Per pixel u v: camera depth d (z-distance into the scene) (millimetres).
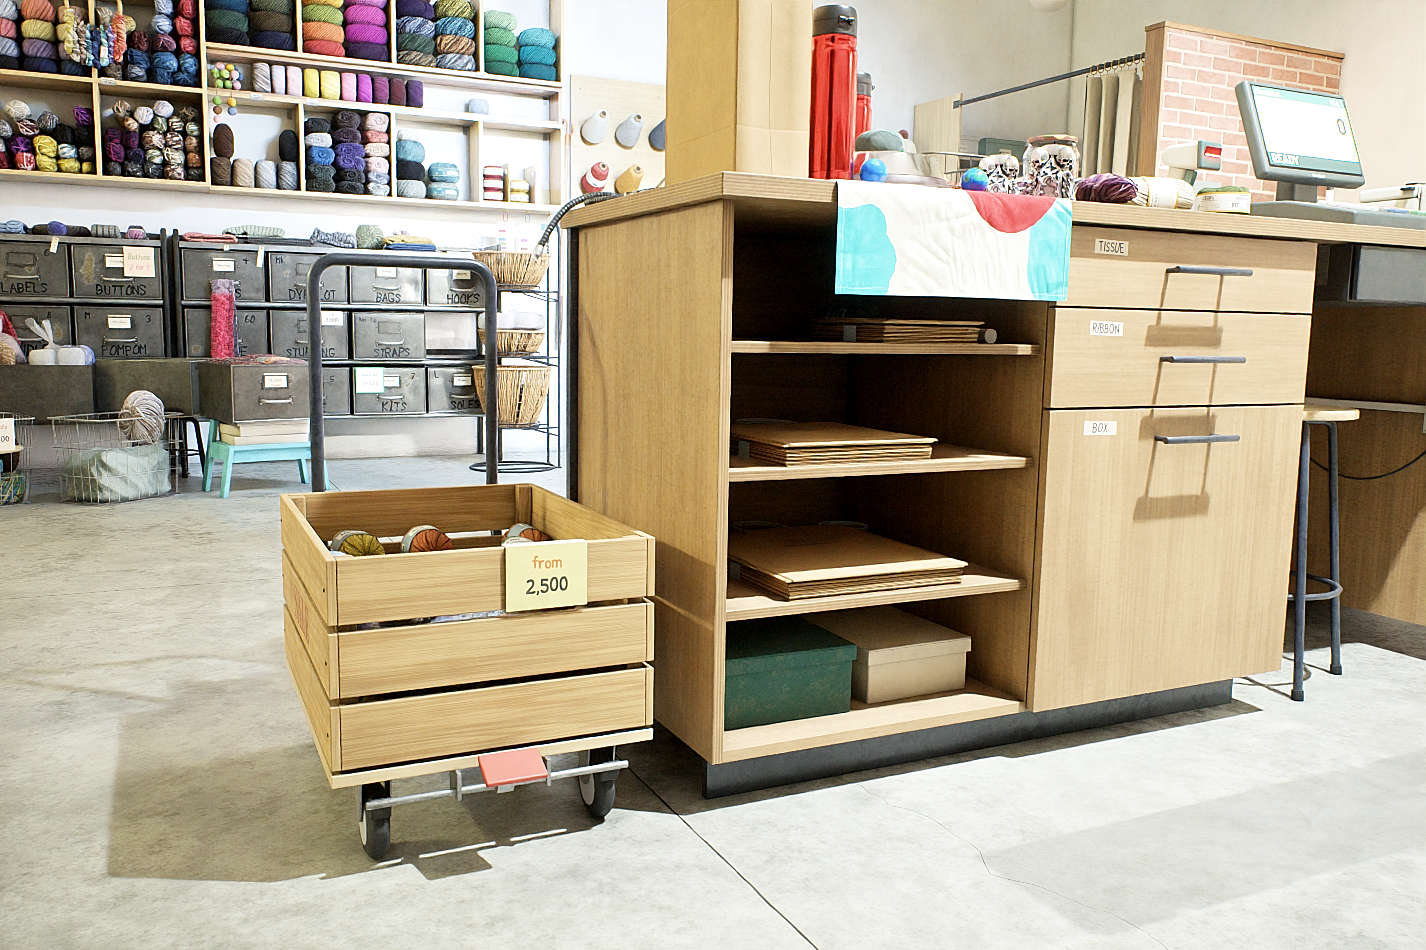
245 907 1359
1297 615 2195
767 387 2228
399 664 1417
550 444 6208
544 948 1282
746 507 2241
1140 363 1858
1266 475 2025
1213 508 1975
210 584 2989
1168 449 1910
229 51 5144
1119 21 7068
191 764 1789
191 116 5029
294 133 5331
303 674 1646
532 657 1494
